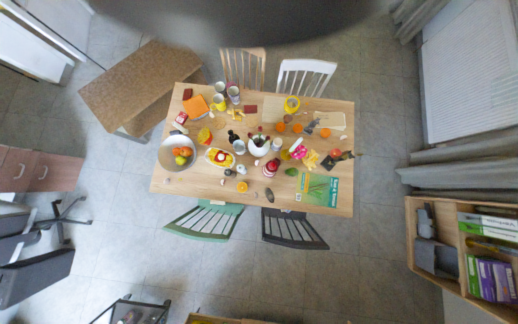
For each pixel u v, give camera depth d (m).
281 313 1.442
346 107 0.997
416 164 1.586
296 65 0.946
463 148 1.245
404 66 1.902
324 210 0.884
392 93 1.838
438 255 1.436
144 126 1.601
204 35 0.088
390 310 1.444
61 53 1.786
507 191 1.038
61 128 1.772
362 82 1.865
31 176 1.304
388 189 1.640
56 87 1.865
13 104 1.827
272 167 0.675
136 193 1.640
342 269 1.506
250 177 0.919
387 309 1.445
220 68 1.905
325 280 1.489
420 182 1.439
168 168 0.856
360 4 0.088
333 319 1.432
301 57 1.929
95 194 1.640
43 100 1.835
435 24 1.762
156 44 1.448
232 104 1.003
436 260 1.443
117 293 1.475
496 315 0.930
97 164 1.697
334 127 0.970
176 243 1.552
